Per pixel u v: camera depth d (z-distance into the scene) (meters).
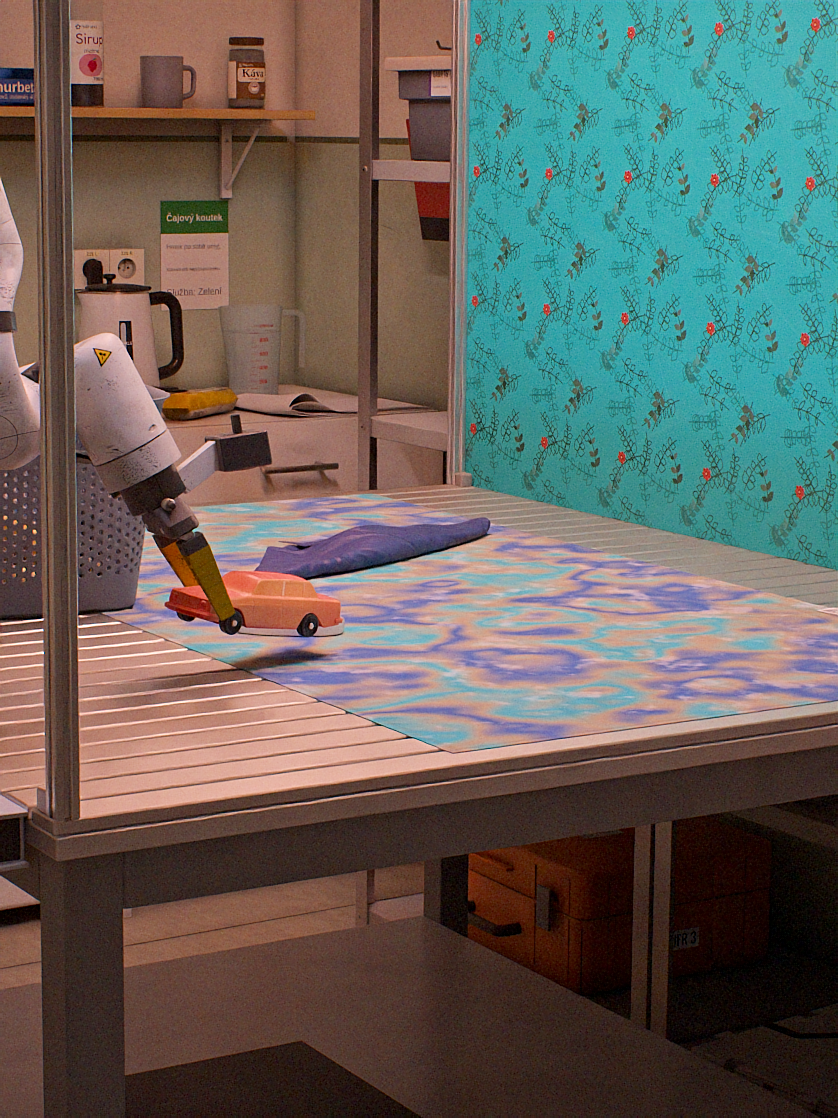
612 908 3.763
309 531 3.239
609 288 3.339
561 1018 3.333
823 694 2.332
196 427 4.438
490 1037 3.261
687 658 2.485
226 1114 2.657
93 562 2.666
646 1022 3.556
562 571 2.964
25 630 2.597
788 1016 3.706
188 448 4.420
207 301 5.050
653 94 3.225
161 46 4.919
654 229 3.246
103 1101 1.953
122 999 1.948
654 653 2.507
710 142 3.134
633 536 3.231
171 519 2.315
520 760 2.100
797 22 2.978
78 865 1.912
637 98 3.255
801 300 3.011
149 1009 3.353
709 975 3.864
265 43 5.039
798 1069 3.426
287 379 5.176
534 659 2.474
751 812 3.331
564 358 3.440
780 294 3.043
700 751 2.191
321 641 2.551
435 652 2.503
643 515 3.314
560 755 2.120
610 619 2.678
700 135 3.150
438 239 4.583
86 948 1.926
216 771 2.039
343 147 4.952
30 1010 3.345
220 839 1.972
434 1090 3.080
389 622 2.651
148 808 1.930
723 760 2.206
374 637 2.573
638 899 3.546
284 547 3.038
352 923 4.491
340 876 4.771
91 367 2.303
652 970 3.532
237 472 4.479
